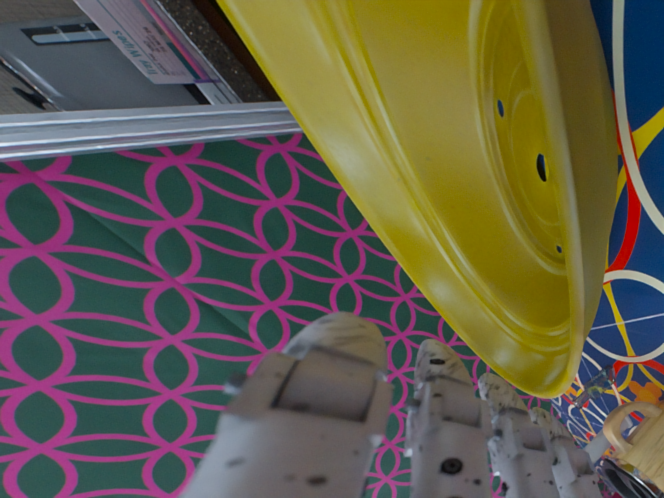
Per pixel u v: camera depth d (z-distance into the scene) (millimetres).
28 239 228
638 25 111
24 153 218
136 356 271
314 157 325
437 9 142
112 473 275
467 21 147
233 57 314
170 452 296
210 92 359
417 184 214
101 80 389
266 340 327
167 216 268
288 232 323
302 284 339
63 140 222
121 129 237
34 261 231
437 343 72
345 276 364
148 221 262
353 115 178
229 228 294
